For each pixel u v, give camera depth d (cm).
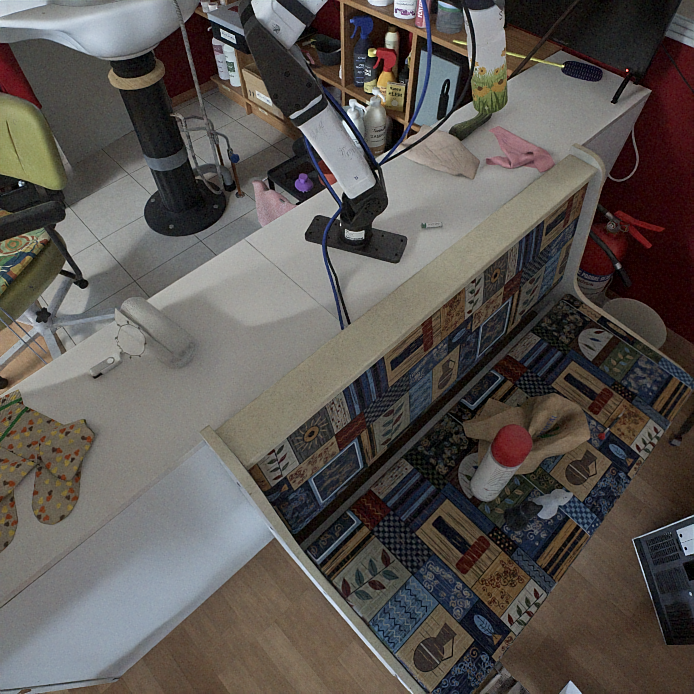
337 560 94.4
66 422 73.6
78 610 78.1
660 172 143.2
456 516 98.4
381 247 92.4
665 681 117.5
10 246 134.4
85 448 70.2
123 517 69.7
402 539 96.1
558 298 137.3
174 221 207.6
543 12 129.6
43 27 120.7
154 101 166.8
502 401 112.9
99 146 240.1
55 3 141.1
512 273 101.5
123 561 78.7
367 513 99.3
